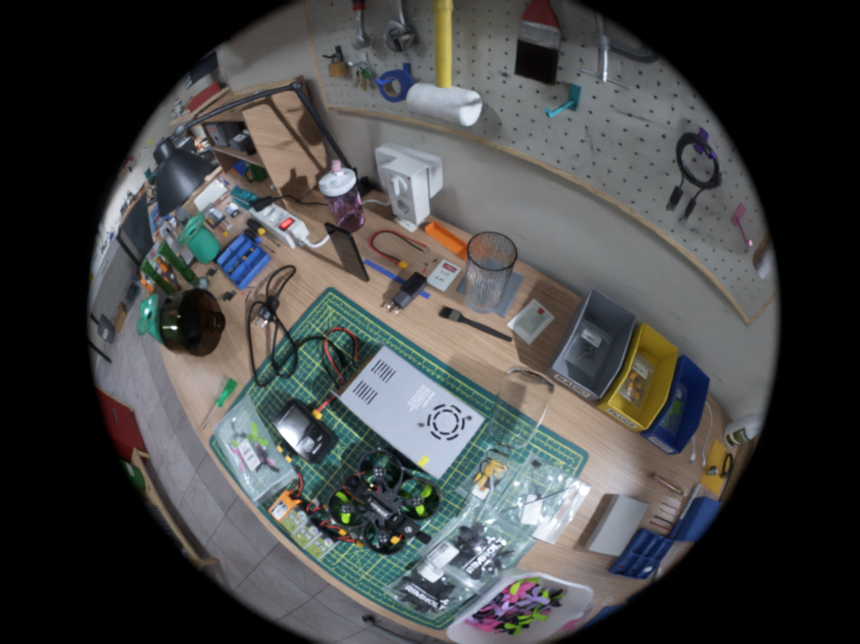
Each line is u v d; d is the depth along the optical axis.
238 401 0.470
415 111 0.356
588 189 0.356
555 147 0.338
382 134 0.553
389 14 0.246
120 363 1.272
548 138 0.333
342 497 0.386
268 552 0.839
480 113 0.364
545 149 0.352
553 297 0.552
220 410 0.463
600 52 0.152
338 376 0.493
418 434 0.399
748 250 0.186
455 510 0.386
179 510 0.835
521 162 0.422
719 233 0.226
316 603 0.710
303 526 0.348
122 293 1.579
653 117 0.196
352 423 0.455
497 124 0.364
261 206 0.647
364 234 0.643
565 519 0.363
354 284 0.582
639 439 0.411
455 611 0.286
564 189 0.410
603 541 0.311
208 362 0.511
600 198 0.376
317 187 0.743
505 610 0.259
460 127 0.408
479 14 0.202
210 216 0.739
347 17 0.265
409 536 0.332
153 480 0.882
